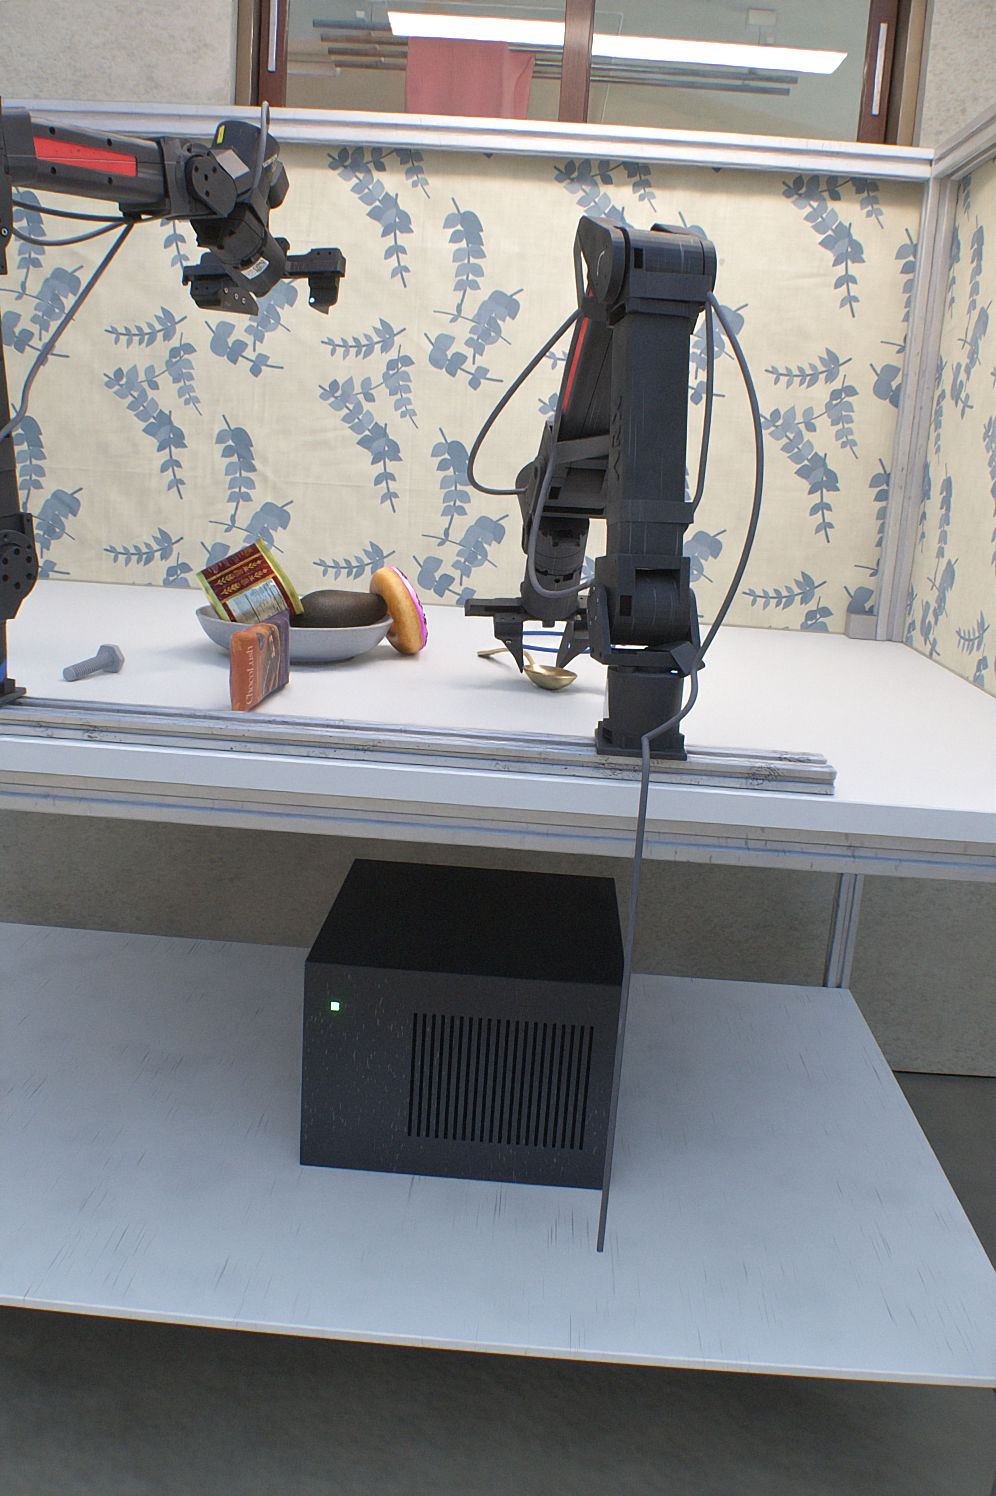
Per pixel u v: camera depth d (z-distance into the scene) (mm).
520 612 1343
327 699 1240
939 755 1173
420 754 1017
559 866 2195
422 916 1535
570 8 1961
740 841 1025
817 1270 1310
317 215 1841
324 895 2219
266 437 1917
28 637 1472
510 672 1446
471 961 1413
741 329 1852
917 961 2216
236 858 2208
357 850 2198
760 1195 1441
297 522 1944
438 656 1519
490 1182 1435
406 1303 1222
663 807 1003
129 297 1879
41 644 1433
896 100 1964
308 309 1872
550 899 1621
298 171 1829
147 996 1840
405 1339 1178
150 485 1941
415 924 1509
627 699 1000
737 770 1006
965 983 2223
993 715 1384
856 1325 1227
